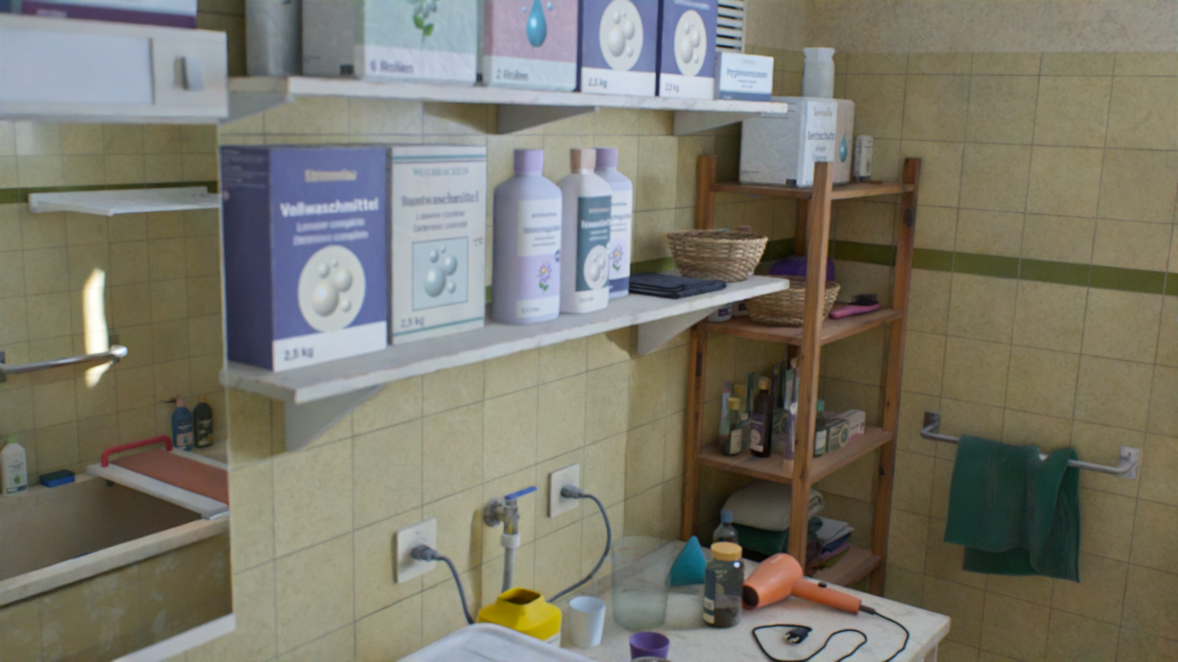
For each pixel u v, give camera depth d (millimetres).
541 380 2089
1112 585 2550
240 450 1558
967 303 2652
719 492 2722
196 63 1210
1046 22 2466
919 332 2730
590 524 2288
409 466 1835
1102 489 2533
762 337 2391
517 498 2080
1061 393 2556
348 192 1450
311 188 1400
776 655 2038
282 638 1667
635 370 2344
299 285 1405
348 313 1478
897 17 2655
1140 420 2467
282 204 1367
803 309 2416
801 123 2319
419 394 1831
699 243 2194
